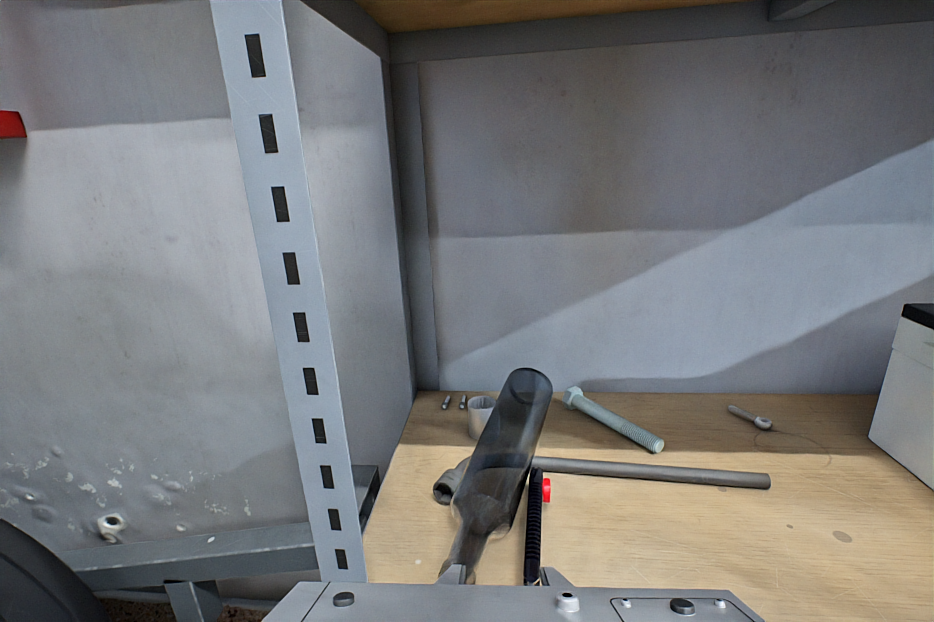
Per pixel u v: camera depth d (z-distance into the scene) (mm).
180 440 841
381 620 122
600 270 657
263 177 263
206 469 857
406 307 664
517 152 617
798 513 454
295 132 253
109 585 760
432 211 655
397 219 617
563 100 591
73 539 959
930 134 561
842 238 610
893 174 579
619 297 667
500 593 137
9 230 736
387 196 654
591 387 718
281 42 239
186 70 627
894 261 612
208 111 642
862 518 444
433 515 474
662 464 532
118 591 994
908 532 426
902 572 388
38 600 610
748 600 371
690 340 677
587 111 592
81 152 681
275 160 260
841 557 404
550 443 580
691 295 655
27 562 623
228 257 711
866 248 611
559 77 582
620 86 579
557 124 600
